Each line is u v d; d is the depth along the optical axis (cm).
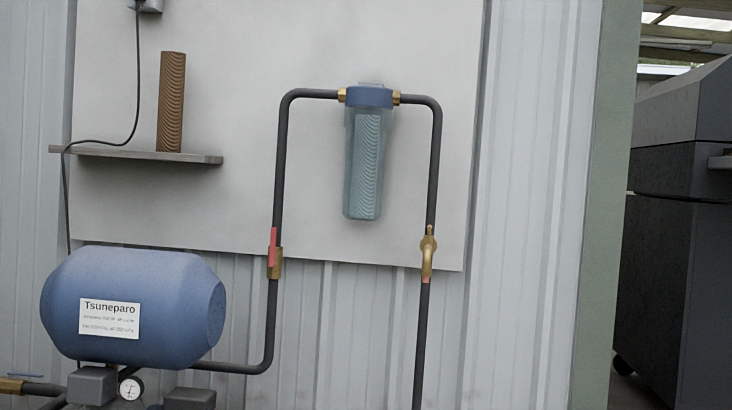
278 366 193.3
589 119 181.5
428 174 182.0
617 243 179.5
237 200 187.6
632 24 176.5
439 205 182.1
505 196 184.7
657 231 255.3
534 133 182.9
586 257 180.5
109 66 189.5
